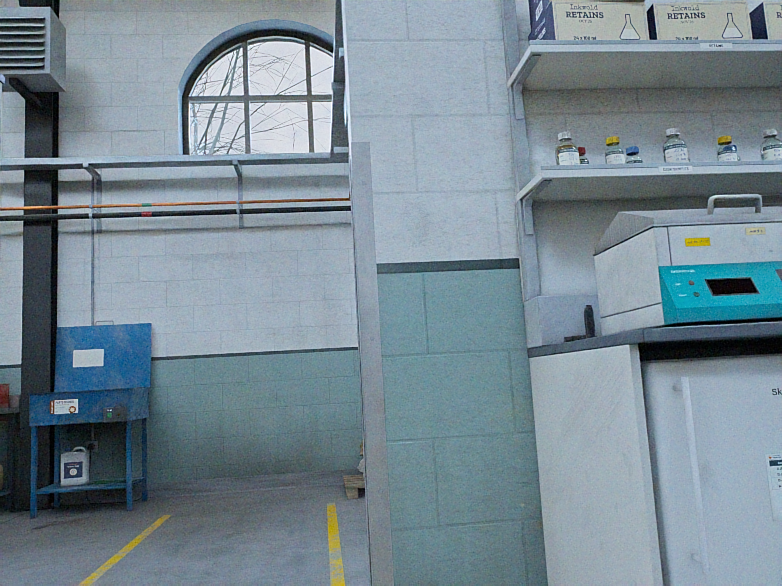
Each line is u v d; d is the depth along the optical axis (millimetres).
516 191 1942
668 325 1313
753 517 1268
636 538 1276
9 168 5705
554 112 2013
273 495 5473
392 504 1812
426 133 1963
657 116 2045
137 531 4330
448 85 1990
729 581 1247
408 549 1801
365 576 3025
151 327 5848
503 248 1940
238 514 4721
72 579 3260
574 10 1807
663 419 1276
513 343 1905
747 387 1301
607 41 1785
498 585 1812
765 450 1288
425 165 1950
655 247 1328
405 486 1822
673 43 1804
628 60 1841
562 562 1685
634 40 1794
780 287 1301
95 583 3166
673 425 1276
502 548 1826
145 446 5613
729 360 1307
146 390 5639
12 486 5530
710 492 1266
